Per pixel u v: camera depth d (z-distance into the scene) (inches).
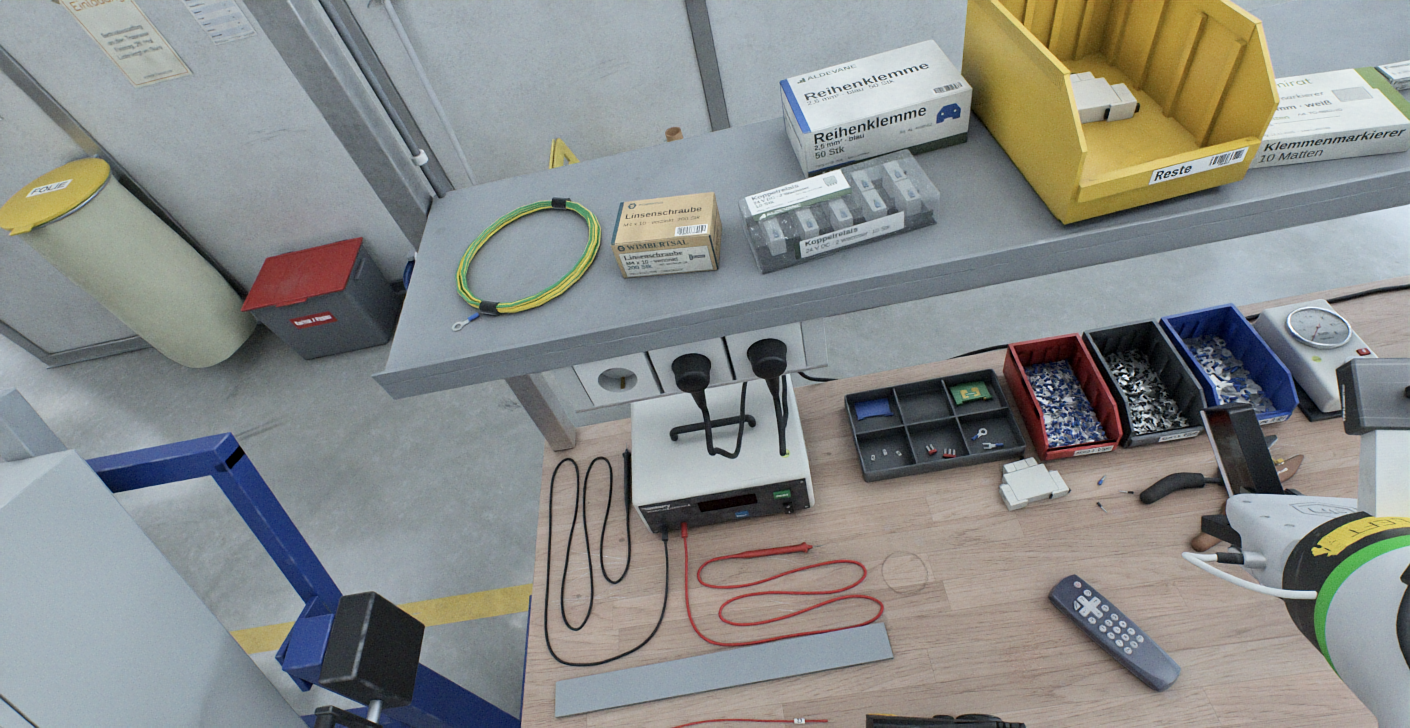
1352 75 23.86
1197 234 22.98
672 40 90.08
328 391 107.40
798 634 37.02
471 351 25.91
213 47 86.48
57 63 86.55
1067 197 22.60
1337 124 22.58
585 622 39.88
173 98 91.01
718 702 35.87
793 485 38.79
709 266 25.80
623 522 43.53
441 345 26.45
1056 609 35.37
